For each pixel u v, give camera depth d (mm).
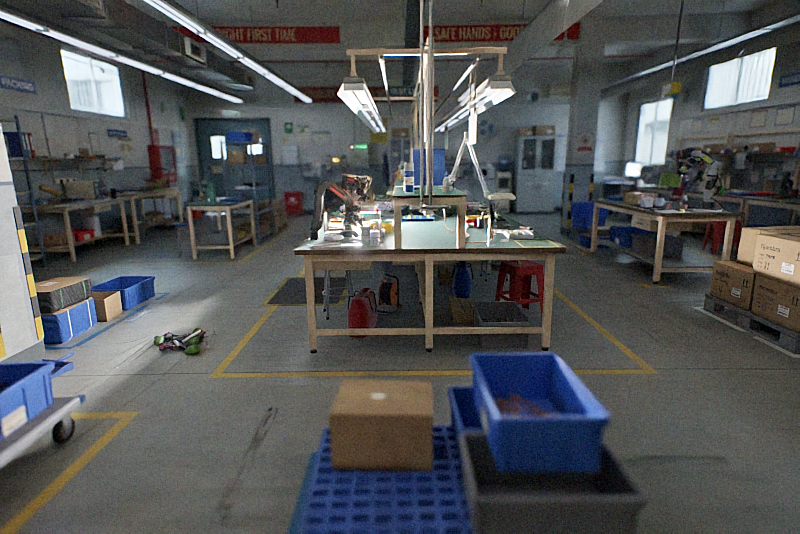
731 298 3994
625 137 11596
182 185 11244
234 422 2536
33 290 3325
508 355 2004
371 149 11697
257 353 3425
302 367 3185
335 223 4497
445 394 2801
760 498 1969
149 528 1831
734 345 3505
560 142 11661
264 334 3794
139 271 5999
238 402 2742
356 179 3709
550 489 1792
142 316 4268
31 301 3309
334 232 3958
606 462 1704
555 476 1821
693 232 8526
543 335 3382
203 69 7660
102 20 4953
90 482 2098
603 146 11687
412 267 6062
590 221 7604
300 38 7629
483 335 3449
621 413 2590
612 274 5599
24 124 6650
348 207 3695
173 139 10842
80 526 1854
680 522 1837
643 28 7623
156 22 5940
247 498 1973
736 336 3676
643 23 7607
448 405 2677
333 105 11471
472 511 1587
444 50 2963
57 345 3640
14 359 3176
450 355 3351
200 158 11808
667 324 3938
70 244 6468
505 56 6227
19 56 6608
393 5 6824
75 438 2428
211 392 2865
